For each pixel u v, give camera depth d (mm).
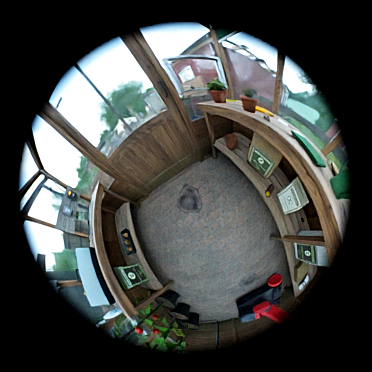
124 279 241
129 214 907
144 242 954
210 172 1061
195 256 709
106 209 881
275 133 136
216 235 748
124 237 787
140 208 1209
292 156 102
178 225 924
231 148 760
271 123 145
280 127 116
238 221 723
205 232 800
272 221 523
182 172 1200
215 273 528
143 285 403
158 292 288
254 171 615
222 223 780
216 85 209
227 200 858
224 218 794
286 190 281
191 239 813
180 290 470
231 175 946
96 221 360
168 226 955
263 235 519
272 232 467
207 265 614
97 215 402
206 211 890
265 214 607
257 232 574
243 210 746
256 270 320
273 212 404
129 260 627
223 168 1019
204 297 321
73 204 269
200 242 769
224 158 1070
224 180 955
